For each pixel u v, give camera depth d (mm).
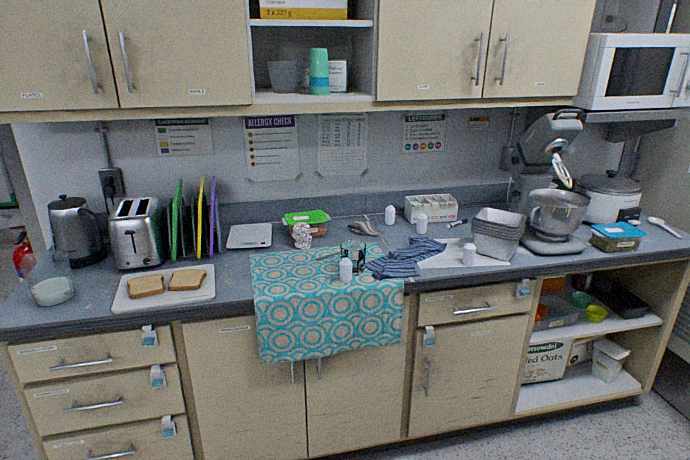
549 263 1656
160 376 1467
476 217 1658
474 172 2148
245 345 1511
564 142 1685
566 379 2217
